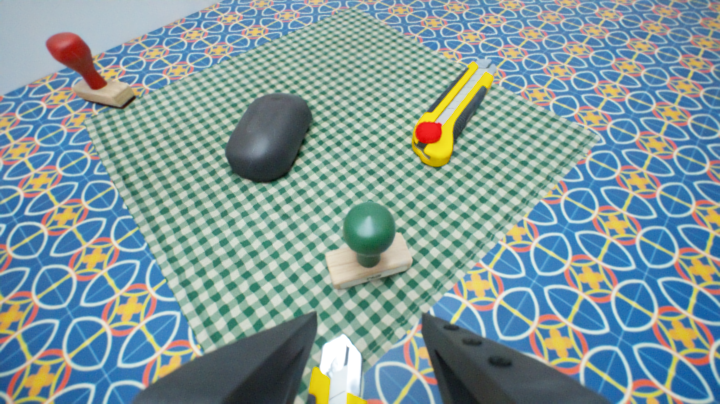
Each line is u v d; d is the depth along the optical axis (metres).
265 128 0.270
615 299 0.221
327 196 0.274
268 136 0.266
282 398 0.102
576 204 0.266
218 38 0.427
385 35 0.422
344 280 0.212
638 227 0.253
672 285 0.226
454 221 0.258
